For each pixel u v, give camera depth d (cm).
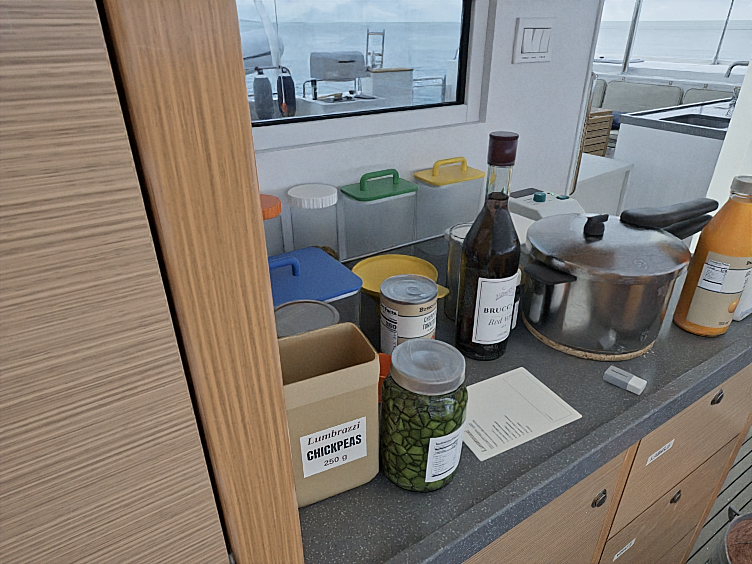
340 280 63.7
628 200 245.8
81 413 21.1
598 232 65.3
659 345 70.5
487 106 99.6
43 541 22.5
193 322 22.2
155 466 24.2
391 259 81.9
